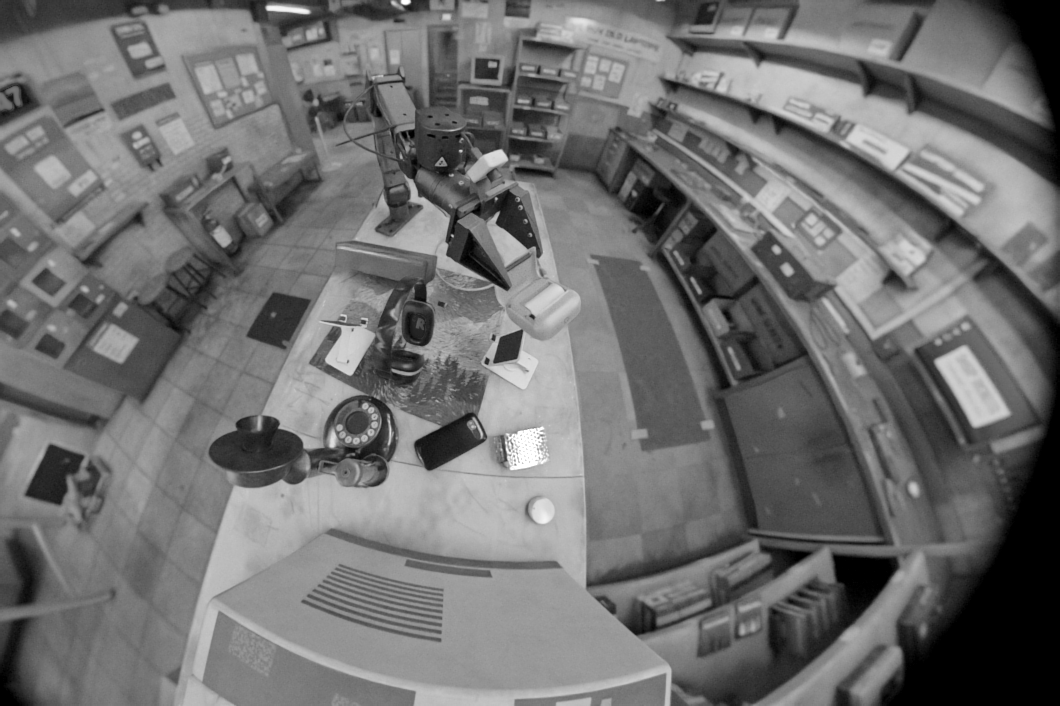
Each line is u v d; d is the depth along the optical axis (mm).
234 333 1352
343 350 419
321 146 3945
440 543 236
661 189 1927
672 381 1157
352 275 590
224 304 1512
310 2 2008
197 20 962
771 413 635
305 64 4239
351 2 1770
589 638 71
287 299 1582
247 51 1528
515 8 1845
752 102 970
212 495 679
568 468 305
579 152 3034
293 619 70
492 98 2691
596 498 796
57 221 495
